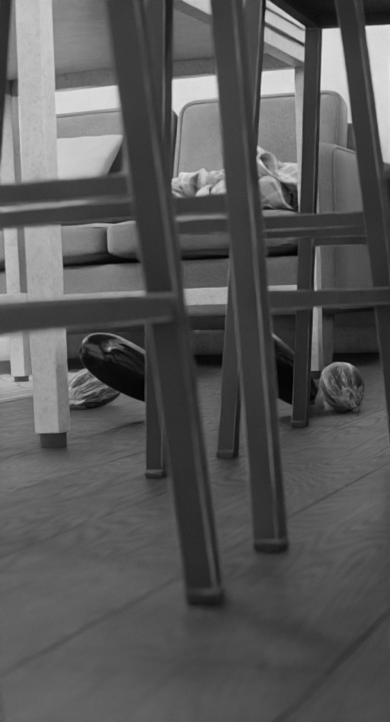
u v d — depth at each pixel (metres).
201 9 2.352
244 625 0.881
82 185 0.877
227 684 0.751
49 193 0.884
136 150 0.858
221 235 3.632
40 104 1.822
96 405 2.597
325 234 1.657
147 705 0.719
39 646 0.848
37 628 0.894
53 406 1.931
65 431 1.957
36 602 0.970
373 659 0.790
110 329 4.741
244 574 1.036
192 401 0.907
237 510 1.334
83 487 1.536
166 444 0.916
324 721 0.682
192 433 0.909
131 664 0.799
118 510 1.363
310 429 2.066
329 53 4.222
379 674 0.759
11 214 1.164
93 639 0.860
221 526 1.248
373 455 1.727
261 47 1.642
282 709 0.703
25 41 1.806
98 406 2.606
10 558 1.137
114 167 4.217
